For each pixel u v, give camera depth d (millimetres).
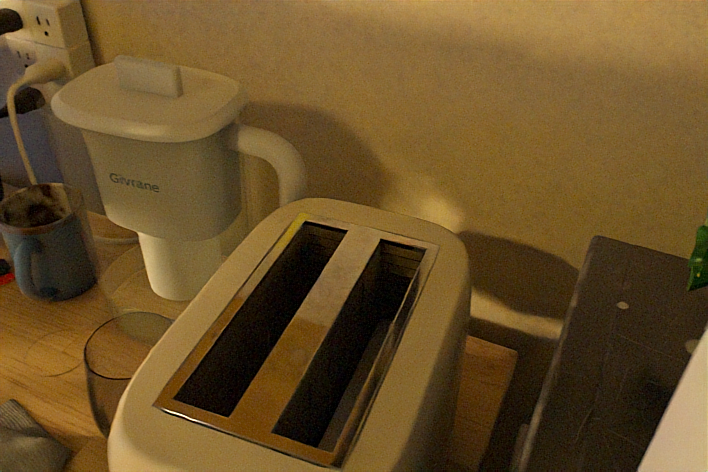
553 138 539
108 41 684
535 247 605
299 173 483
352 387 432
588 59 492
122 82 489
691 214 526
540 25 493
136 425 322
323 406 403
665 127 496
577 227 575
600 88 500
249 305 400
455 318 393
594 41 483
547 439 301
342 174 653
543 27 492
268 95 636
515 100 534
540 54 505
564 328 359
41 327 632
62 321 639
